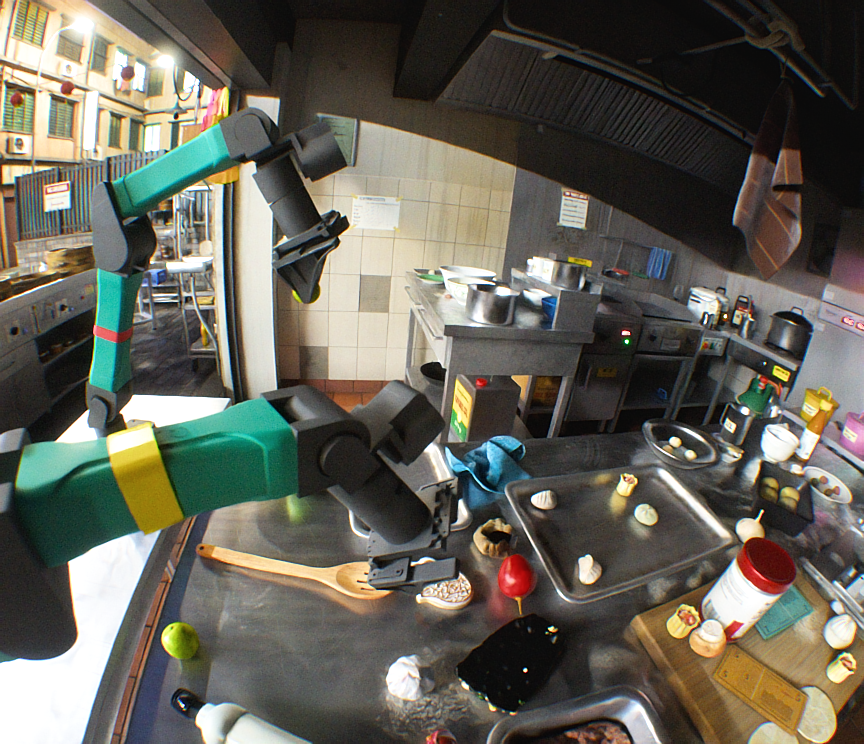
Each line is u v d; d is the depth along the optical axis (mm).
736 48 1157
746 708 241
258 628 365
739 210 850
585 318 1473
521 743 256
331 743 256
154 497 182
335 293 2432
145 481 176
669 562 503
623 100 1853
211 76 1370
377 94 1953
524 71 1732
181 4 694
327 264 2345
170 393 2391
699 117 1289
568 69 1693
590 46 1041
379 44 1811
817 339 1608
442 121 2093
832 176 1433
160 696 250
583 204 2458
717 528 555
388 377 2748
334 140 421
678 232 2675
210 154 390
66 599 141
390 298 2516
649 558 514
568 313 1450
